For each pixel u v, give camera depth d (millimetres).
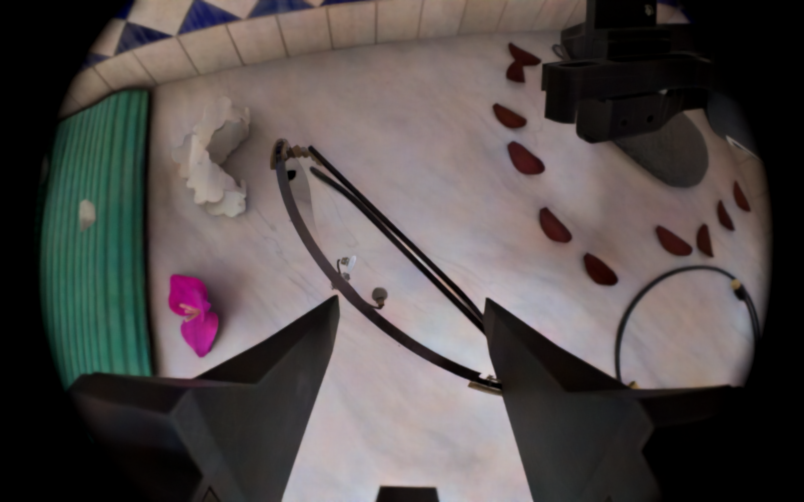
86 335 231
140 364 233
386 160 313
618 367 269
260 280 272
